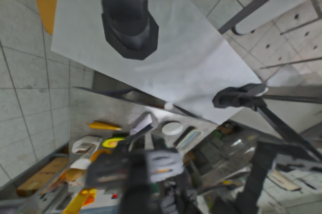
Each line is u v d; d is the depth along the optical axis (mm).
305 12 856
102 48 256
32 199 535
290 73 990
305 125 630
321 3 650
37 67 445
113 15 167
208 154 1622
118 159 94
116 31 188
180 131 352
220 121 544
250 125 918
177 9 233
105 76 915
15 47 353
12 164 548
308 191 714
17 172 603
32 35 380
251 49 980
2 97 381
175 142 416
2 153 474
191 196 216
